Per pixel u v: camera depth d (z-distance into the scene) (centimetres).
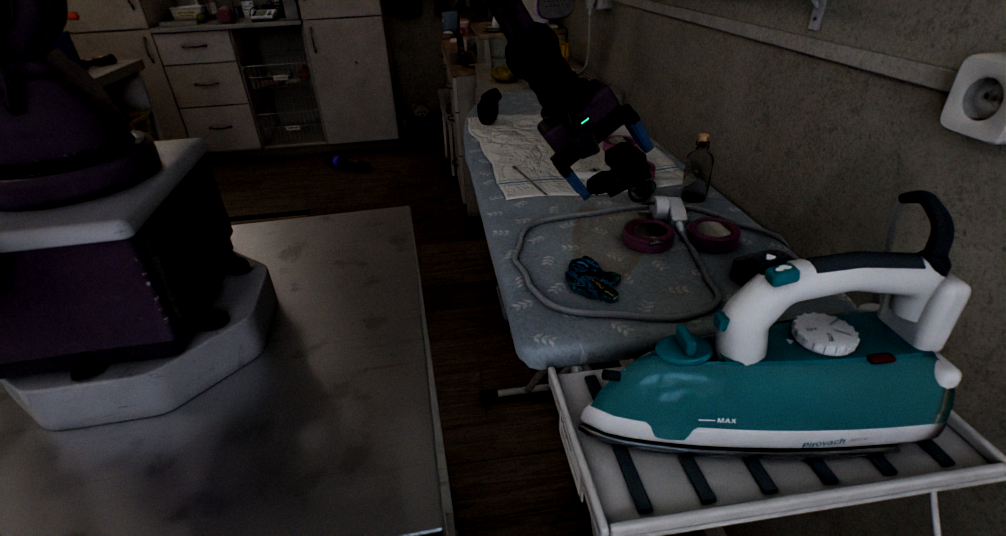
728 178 106.4
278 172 361.0
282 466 40.7
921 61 62.4
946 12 58.8
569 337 55.5
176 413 45.8
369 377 48.7
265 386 48.2
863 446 43.4
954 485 41.6
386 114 375.8
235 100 357.3
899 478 40.9
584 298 61.4
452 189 324.5
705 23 106.4
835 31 74.8
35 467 41.5
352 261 66.9
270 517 37.1
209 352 47.3
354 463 40.7
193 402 46.9
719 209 79.7
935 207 40.3
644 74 141.8
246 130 368.4
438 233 275.8
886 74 65.9
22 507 38.5
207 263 50.8
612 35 162.4
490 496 143.8
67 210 39.6
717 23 102.1
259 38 385.4
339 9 337.6
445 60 310.3
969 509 62.5
